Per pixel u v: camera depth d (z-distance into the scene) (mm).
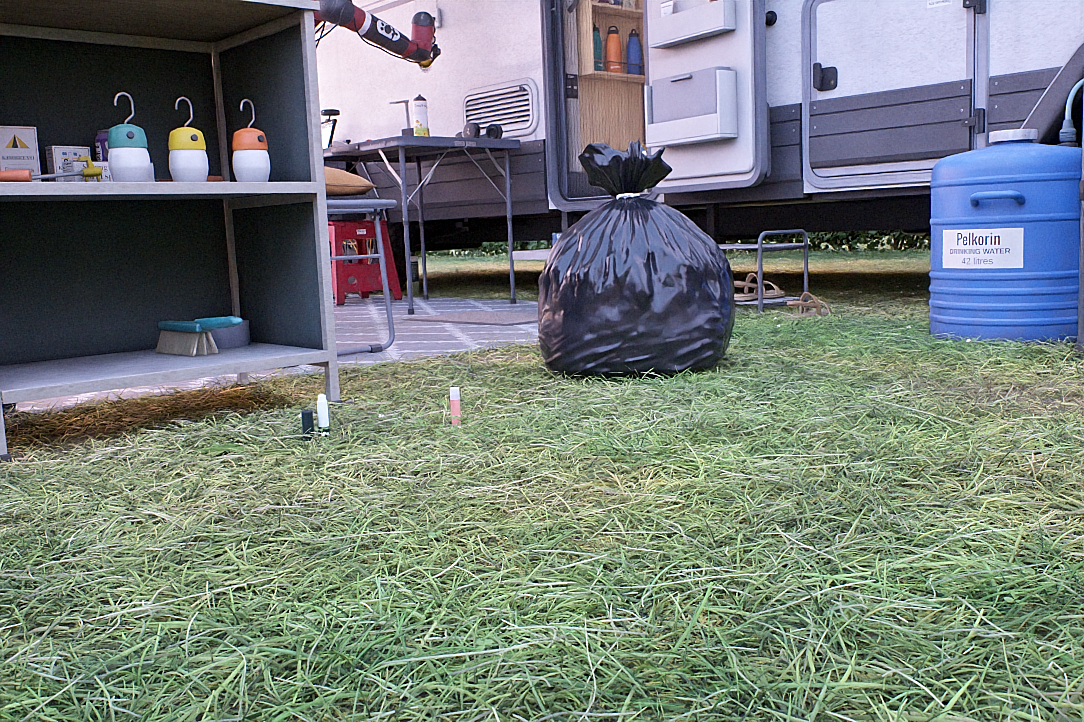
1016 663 692
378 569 977
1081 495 1099
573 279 2083
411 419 1764
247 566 958
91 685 745
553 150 4246
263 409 1935
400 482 1271
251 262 2109
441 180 4796
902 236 7293
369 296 5358
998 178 2304
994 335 2354
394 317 3937
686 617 826
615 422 1571
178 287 2098
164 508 1206
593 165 2178
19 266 1892
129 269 2029
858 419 1558
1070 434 1375
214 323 1845
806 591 825
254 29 1969
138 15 1832
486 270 7602
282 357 1834
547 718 629
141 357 1911
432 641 788
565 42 4259
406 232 3993
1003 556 939
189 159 1783
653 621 782
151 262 2058
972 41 2896
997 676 690
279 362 1831
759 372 2035
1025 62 2806
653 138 3559
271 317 2077
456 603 879
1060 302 2314
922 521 1000
